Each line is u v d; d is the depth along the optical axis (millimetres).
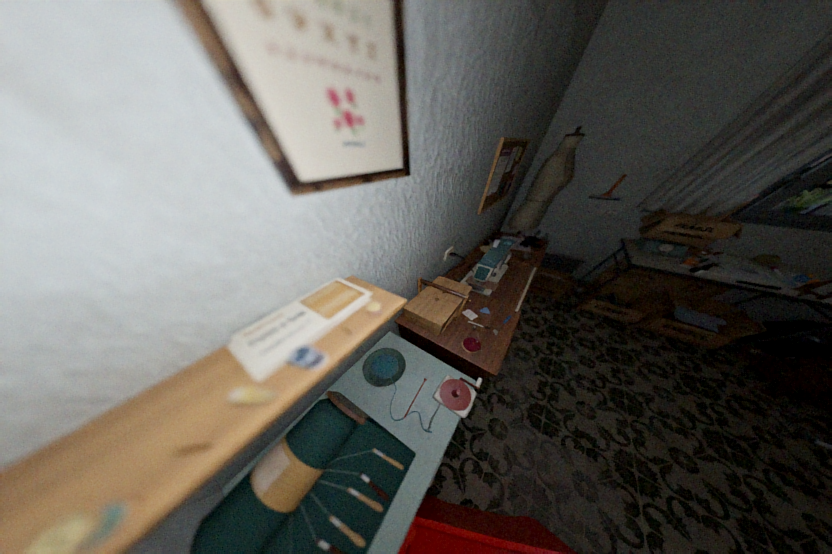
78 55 111
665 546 680
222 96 159
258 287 268
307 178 234
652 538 694
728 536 695
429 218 573
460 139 482
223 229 205
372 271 477
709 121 938
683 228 1086
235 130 175
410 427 504
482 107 486
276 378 232
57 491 157
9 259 126
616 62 958
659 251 1205
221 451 177
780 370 1069
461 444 917
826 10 672
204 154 168
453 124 428
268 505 311
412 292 801
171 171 159
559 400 1069
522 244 1290
